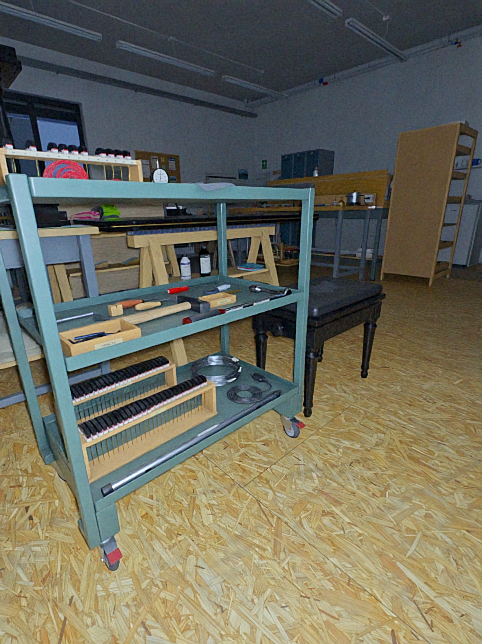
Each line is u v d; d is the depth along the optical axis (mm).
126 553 851
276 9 3888
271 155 7382
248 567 812
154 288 1198
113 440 965
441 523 916
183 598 750
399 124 5399
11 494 1036
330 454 1180
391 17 4073
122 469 856
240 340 2221
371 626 694
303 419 1378
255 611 723
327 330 1300
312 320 1218
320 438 1262
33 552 857
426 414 1396
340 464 1133
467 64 4617
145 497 1016
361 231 5685
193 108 6449
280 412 1240
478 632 681
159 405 924
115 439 969
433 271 3525
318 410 1437
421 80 5046
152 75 5716
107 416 851
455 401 1485
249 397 1164
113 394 1185
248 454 1187
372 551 845
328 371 1779
